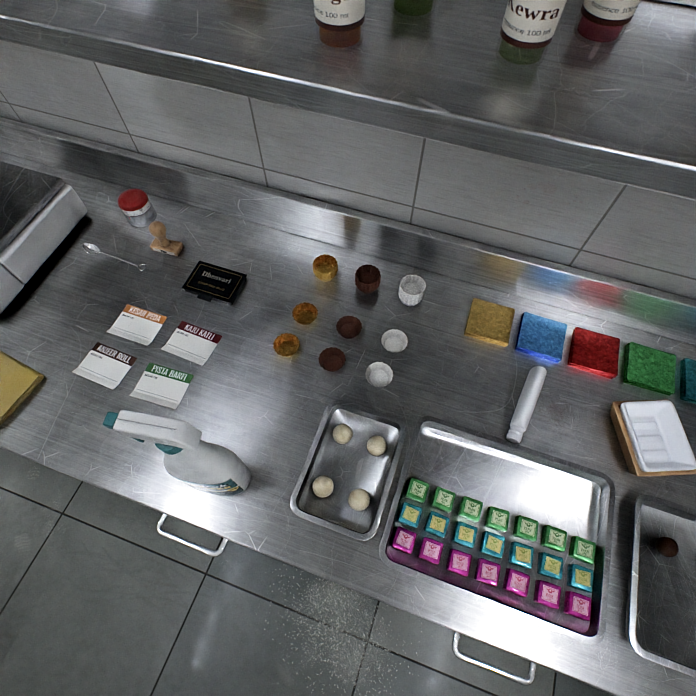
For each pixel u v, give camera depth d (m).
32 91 0.885
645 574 0.647
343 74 0.386
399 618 1.359
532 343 0.812
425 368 0.806
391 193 0.793
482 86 0.379
